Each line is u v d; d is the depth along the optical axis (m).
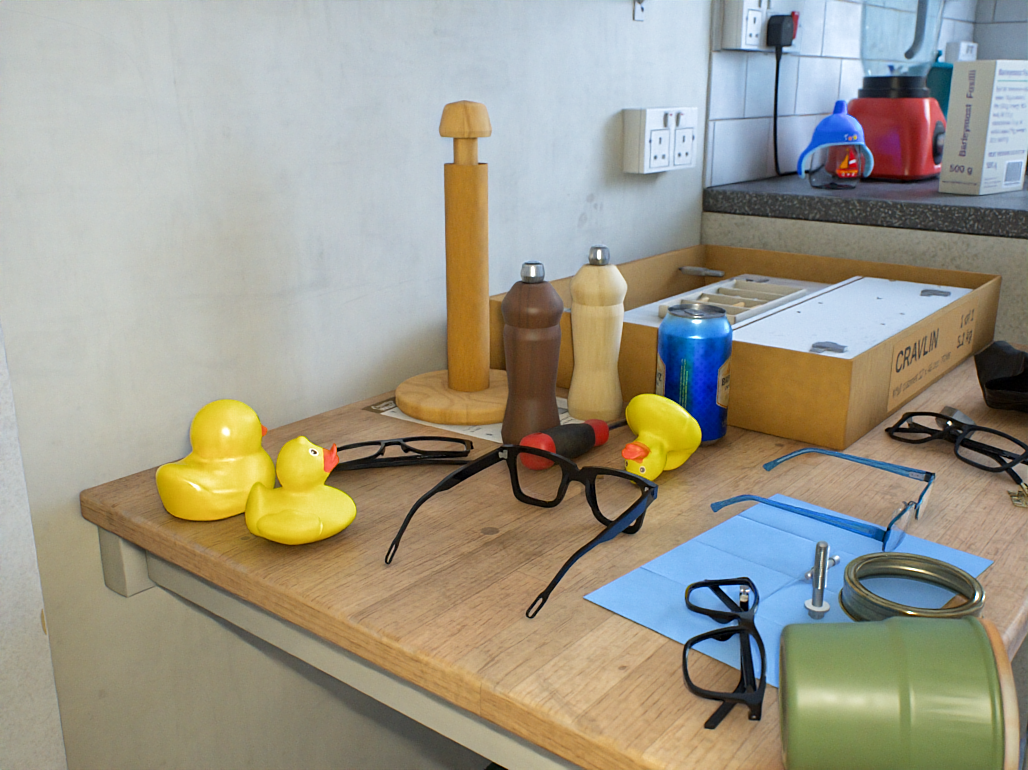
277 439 0.920
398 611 0.619
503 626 0.601
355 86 0.978
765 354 0.915
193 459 0.762
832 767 0.436
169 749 0.943
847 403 0.877
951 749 0.416
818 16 1.783
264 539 0.717
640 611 0.617
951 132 1.469
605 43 1.295
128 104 0.797
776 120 1.639
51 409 0.791
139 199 0.819
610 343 0.949
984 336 1.233
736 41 1.510
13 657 0.677
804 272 1.413
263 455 0.780
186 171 0.848
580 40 1.251
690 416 0.806
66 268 0.781
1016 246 1.305
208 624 0.953
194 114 0.845
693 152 1.449
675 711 0.519
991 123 1.428
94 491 0.802
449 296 0.983
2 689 0.675
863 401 0.907
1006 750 0.411
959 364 1.160
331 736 1.117
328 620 0.623
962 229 1.342
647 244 1.468
